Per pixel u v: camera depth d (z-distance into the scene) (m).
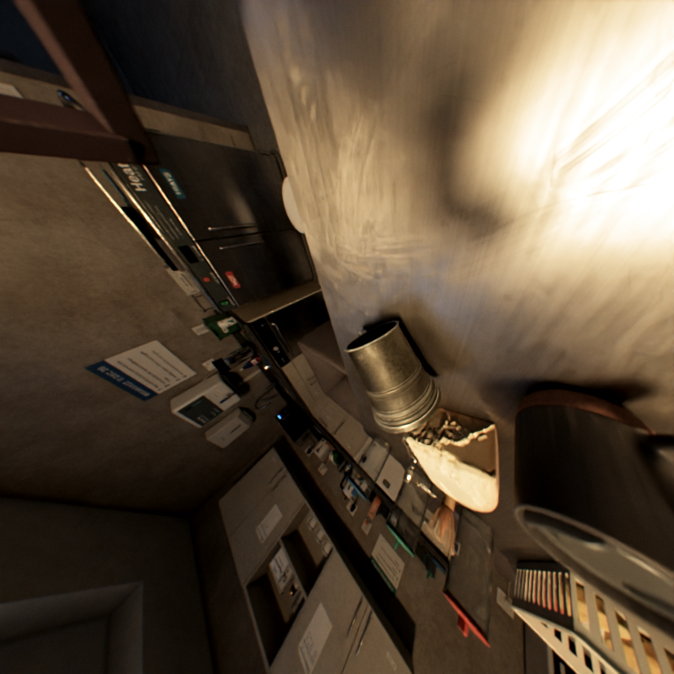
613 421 0.112
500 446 0.239
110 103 0.124
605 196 0.088
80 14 0.099
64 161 0.862
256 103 1.173
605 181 0.086
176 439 1.576
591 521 0.082
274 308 1.444
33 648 0.866
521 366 0.161
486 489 0.184
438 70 0.101
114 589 1.111
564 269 0.111
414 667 1.172
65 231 0.913
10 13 1.738
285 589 1.426
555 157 0.091
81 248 0.961
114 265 1.060
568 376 0.141
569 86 0.079
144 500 1.518
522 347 0.152
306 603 1.252
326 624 1.172
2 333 0.862
